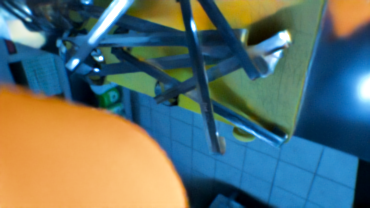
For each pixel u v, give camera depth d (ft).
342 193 4.223
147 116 6.568
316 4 0.953
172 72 1.522
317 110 1.165
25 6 2.411
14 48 3.475
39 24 2.385
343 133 1.135
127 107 5.682
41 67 3.968
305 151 4.329
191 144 5.979
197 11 1.265
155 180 0.249
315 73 1.109
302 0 0.975
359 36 0.966
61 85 4.291
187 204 7.029
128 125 0.371
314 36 1.000
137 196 0.175
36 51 3.727
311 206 4.676
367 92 1.020
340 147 1.167
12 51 3.463
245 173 5.327
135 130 0.371
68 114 0.208
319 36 1.046
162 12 1.395
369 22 0.933
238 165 5.358
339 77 1.059
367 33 0.948
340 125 1.130
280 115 1.213
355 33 0.970
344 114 1.103
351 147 1.138
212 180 6.027
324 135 1.189
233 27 1.185
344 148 1.158
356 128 1.095
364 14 0.933
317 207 4.609
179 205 0.305
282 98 1.175
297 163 4.508
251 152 5.024
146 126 6.760
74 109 0.249
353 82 1.036
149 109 6.409
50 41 2.385
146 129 6.813
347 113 1.094
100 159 0.166
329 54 1.049
